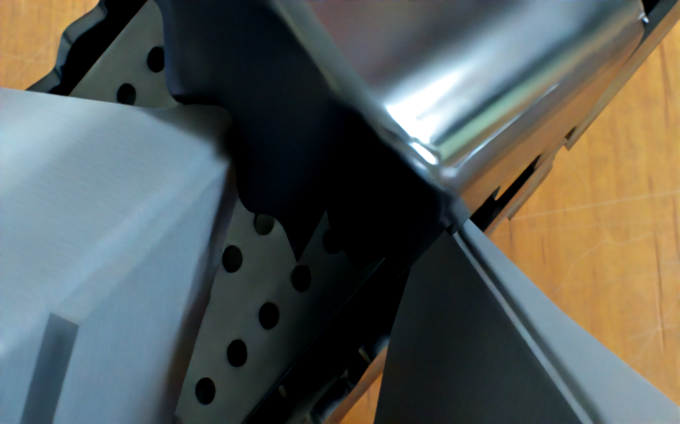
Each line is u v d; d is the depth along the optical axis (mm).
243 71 76
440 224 81
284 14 74
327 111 74
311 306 125
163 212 56
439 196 77
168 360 75
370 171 74
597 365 69
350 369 126
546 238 203
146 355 61
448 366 83
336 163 75
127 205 52
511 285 81
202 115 85
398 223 77
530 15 88
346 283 125
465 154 78
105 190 52
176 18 78
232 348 140
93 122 64
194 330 90
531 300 79
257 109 76
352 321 139
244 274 127
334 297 125
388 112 74
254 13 75
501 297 78
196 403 126
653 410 65
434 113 77
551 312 78
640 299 198
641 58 131
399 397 95
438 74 78
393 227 77
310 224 76
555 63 88
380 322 139
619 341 196
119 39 132
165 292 61
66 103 66
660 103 207
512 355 70
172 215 56
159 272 55
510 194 123
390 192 75
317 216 76
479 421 73
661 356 195
